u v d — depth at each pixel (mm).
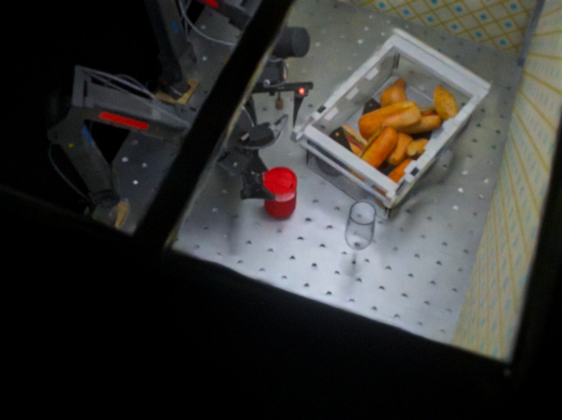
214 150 773
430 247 1719
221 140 782
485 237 1612
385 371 729
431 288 1670
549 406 909
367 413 852
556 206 763
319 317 702
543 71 1378
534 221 944
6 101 3044
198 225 1749
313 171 1818
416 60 1814
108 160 2893
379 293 1665
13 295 1000
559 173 783
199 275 723
